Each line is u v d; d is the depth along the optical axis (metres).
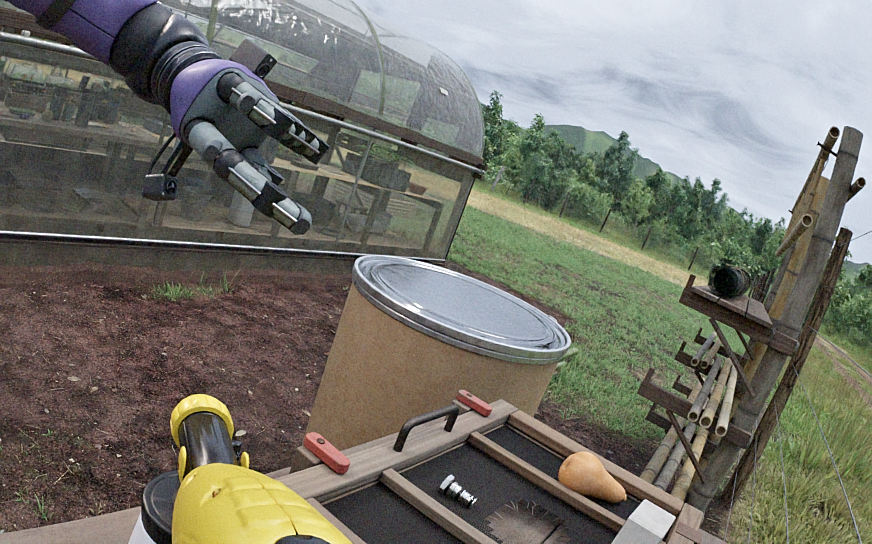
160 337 2.411
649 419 2.815
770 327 1.596
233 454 0.331
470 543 0.549
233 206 3.767
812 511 2.771
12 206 2.358
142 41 0.379
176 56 0.357
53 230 3.061
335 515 0.539
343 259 4.368
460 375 1.123
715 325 1.770
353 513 0.553
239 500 0.213
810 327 2.363
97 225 3.383
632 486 0.774
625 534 0.554
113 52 0.381
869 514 2.927
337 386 1.260
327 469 0.580
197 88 0.322
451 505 0.629
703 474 1.760
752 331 1.684
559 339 1.355
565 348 1.239
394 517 0.571
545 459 0.827
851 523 2.663
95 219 2.721
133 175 5.430
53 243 2.417
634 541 0.546
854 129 1.469
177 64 0.353
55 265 2.466
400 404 1.154
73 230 3.215
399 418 1.158
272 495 0.223
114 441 1.578
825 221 1.555
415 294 1.252
